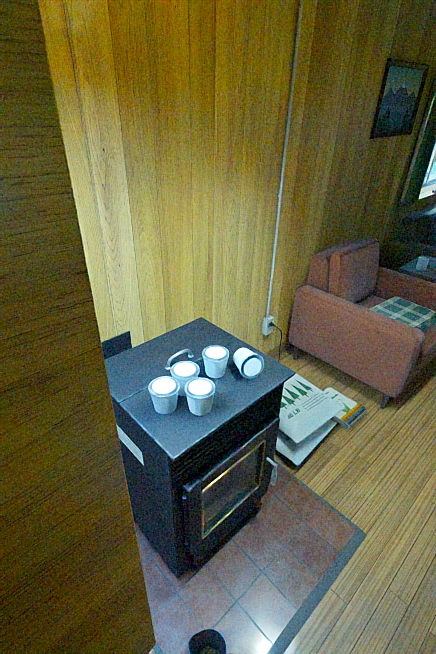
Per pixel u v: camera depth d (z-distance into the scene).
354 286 2.435
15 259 0.181
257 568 1.524
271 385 1.286
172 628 1.348
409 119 2.754
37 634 0.315
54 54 1.086
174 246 1.692
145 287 1.672
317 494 1.815
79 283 0.210
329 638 1.342
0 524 0.240
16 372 0.205
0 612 0.273
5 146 0.159
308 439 1.995
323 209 2.443
